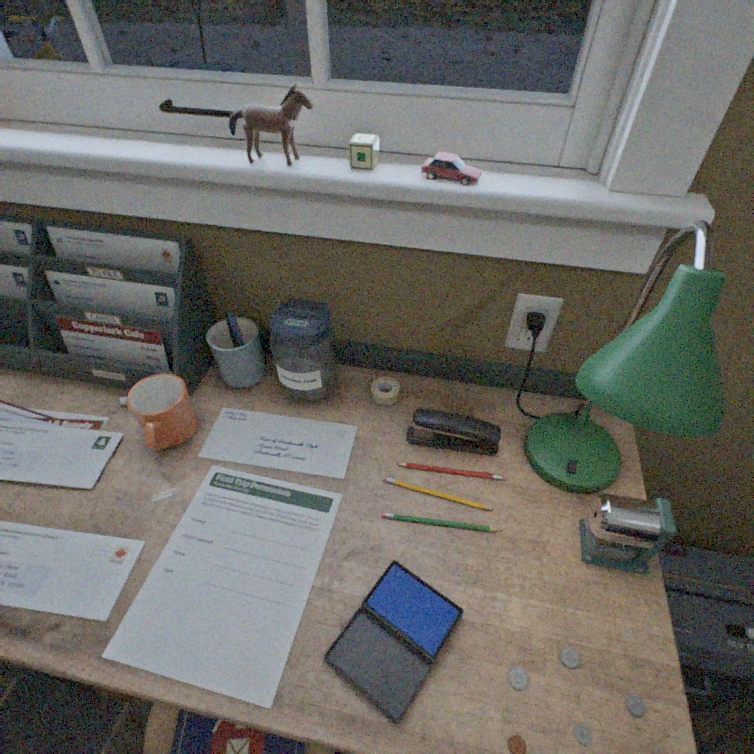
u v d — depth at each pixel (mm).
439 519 689
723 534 1091
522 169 638
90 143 697
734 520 1046
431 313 810
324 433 793
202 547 658
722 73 488
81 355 866
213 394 855
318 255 773
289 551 654
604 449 745
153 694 540
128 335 815
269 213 718
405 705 530
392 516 685
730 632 898
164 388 785
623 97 561
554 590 620
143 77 678
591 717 526
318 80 630
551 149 630
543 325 742
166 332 797
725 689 1010
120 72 677
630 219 579
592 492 720
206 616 596
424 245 703
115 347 837
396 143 666
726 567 984
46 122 755
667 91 509
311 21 585
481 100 611
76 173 738
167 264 796
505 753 504
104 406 835
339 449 770
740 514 1026
